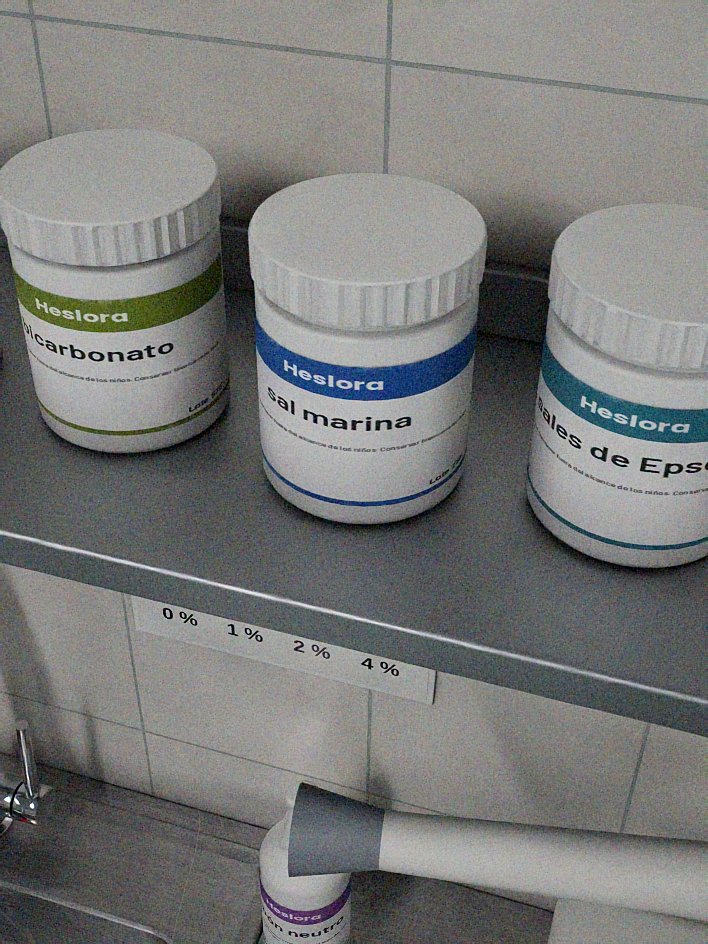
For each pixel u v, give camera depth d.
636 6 0.547
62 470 0.568
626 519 0.500
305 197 0.513
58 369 0.551
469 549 0.528
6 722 1.083
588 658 0.479
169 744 1.024
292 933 0.901
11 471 0.567
